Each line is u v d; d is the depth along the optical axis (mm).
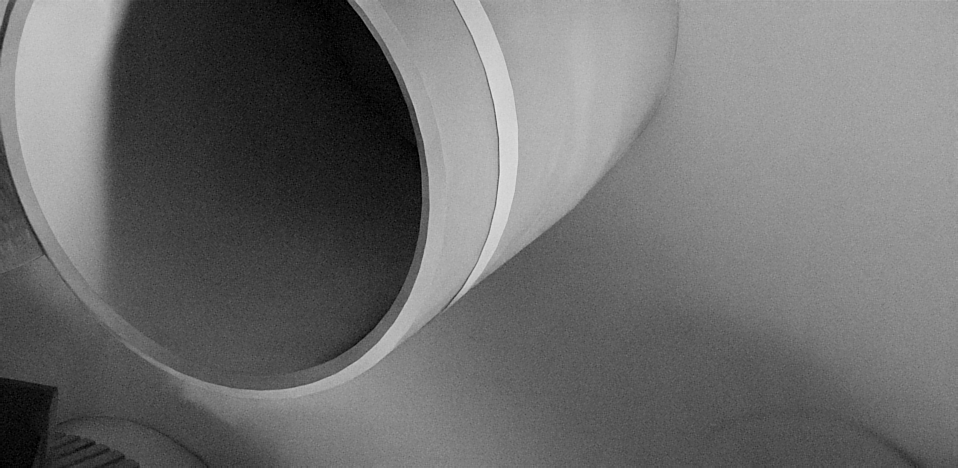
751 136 422
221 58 426
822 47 410
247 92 430
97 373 516
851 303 423
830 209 419
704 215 432
